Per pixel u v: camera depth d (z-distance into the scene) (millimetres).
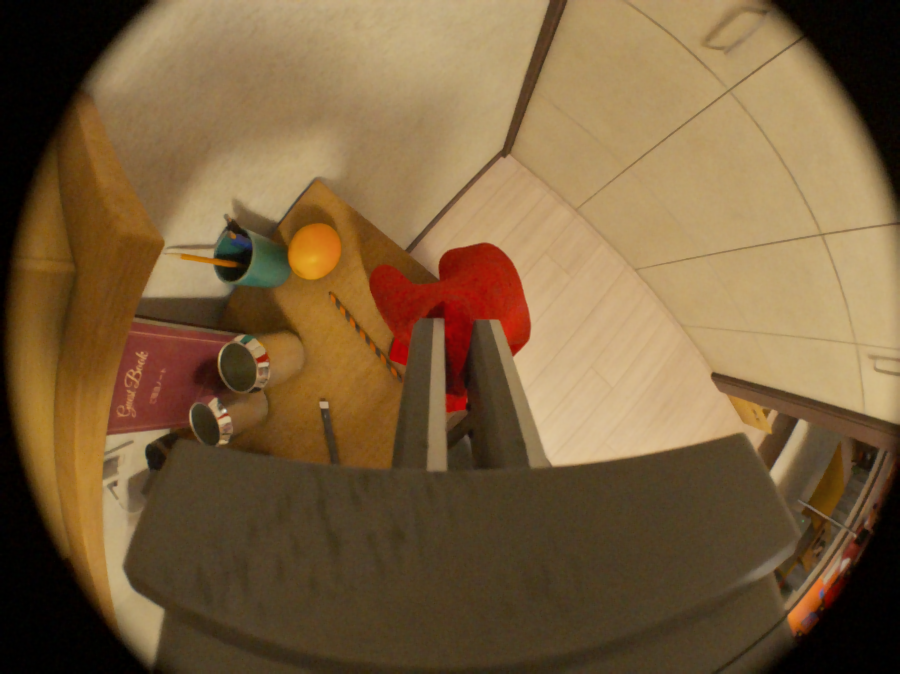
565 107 682
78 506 53
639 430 1246
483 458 58
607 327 1205
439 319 93
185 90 125
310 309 385
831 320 403
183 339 272
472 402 80
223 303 389
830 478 1377
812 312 460
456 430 1093
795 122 221
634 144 623
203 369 329
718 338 992
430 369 70
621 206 899
